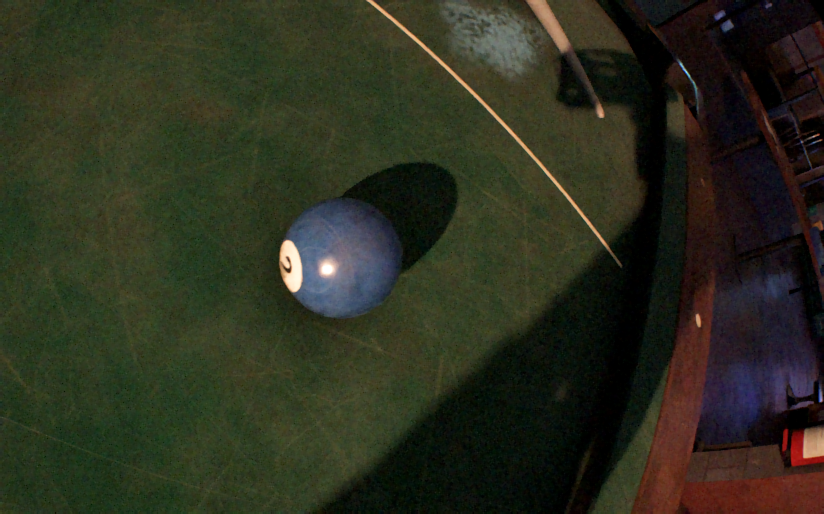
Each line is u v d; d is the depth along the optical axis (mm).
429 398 266
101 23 209
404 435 253
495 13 409
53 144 188
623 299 394
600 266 384
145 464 185
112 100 208
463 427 273
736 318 2632
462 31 368
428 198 298
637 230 441
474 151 331
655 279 363
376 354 255
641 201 464
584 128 432
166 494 186
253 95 251
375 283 204
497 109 360
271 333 229
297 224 207
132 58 217
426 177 301
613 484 279
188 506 190
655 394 326
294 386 229
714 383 2185
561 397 322
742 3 3878
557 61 446
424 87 322
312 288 202
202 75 237
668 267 384
